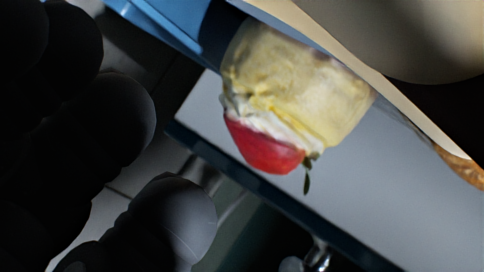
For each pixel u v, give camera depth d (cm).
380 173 65.4
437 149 51.4
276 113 53.3
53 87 14.3
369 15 15.8
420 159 64.5
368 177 65.6
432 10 15.5
